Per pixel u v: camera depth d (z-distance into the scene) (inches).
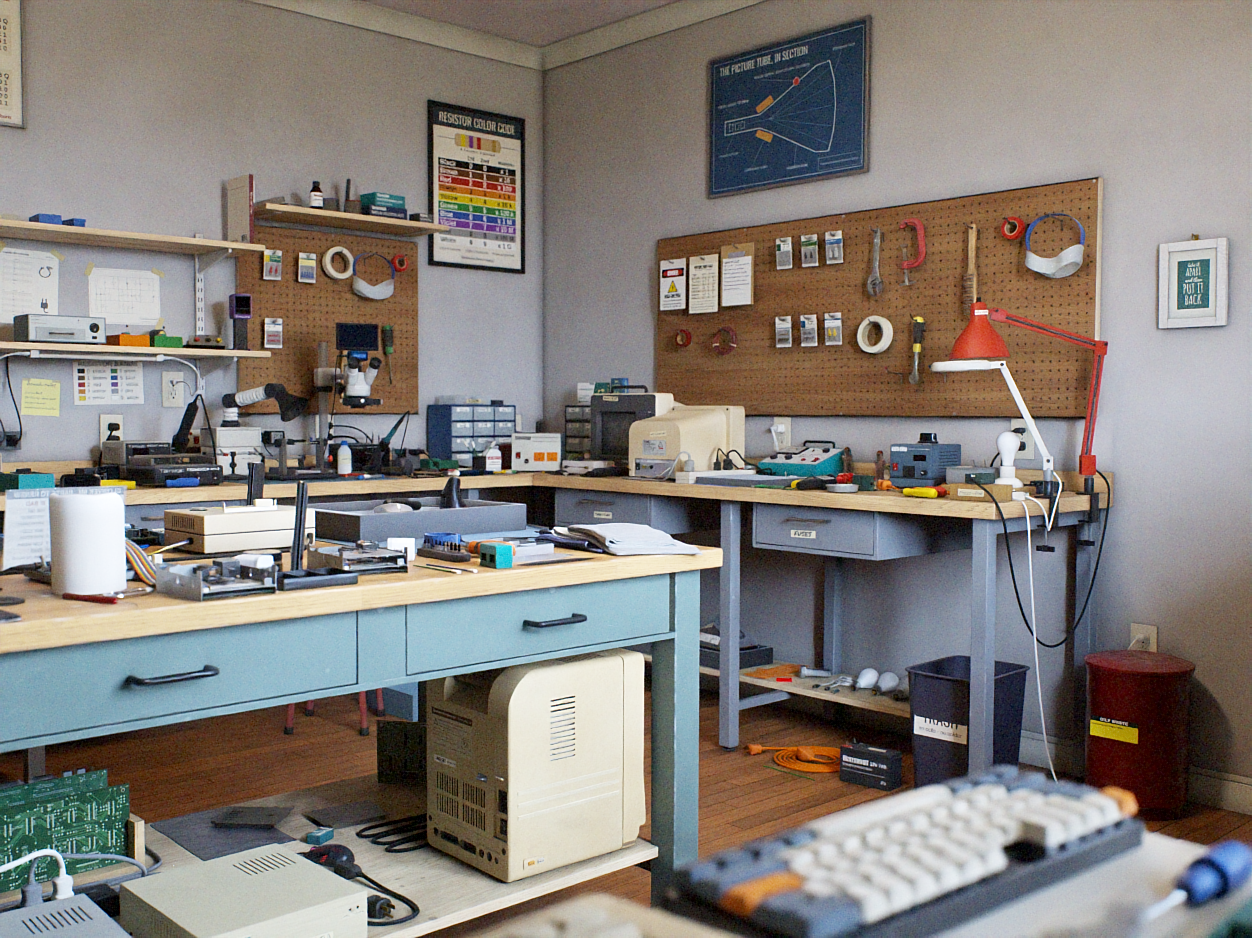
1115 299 130.33
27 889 70.29
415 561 76.29
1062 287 133.51
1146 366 128.12
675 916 23.95
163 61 157.36
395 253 180.11
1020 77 137.53
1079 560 131.06
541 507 197.87
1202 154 123.35
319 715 159.68
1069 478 133.74
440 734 83.14
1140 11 127.48
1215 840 114.18
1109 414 131.18
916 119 147.55
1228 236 121.76
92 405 153.06
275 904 67.75
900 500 122.76
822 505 129.92
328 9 172.05
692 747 84.67
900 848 25.57
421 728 98.21
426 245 184.88
